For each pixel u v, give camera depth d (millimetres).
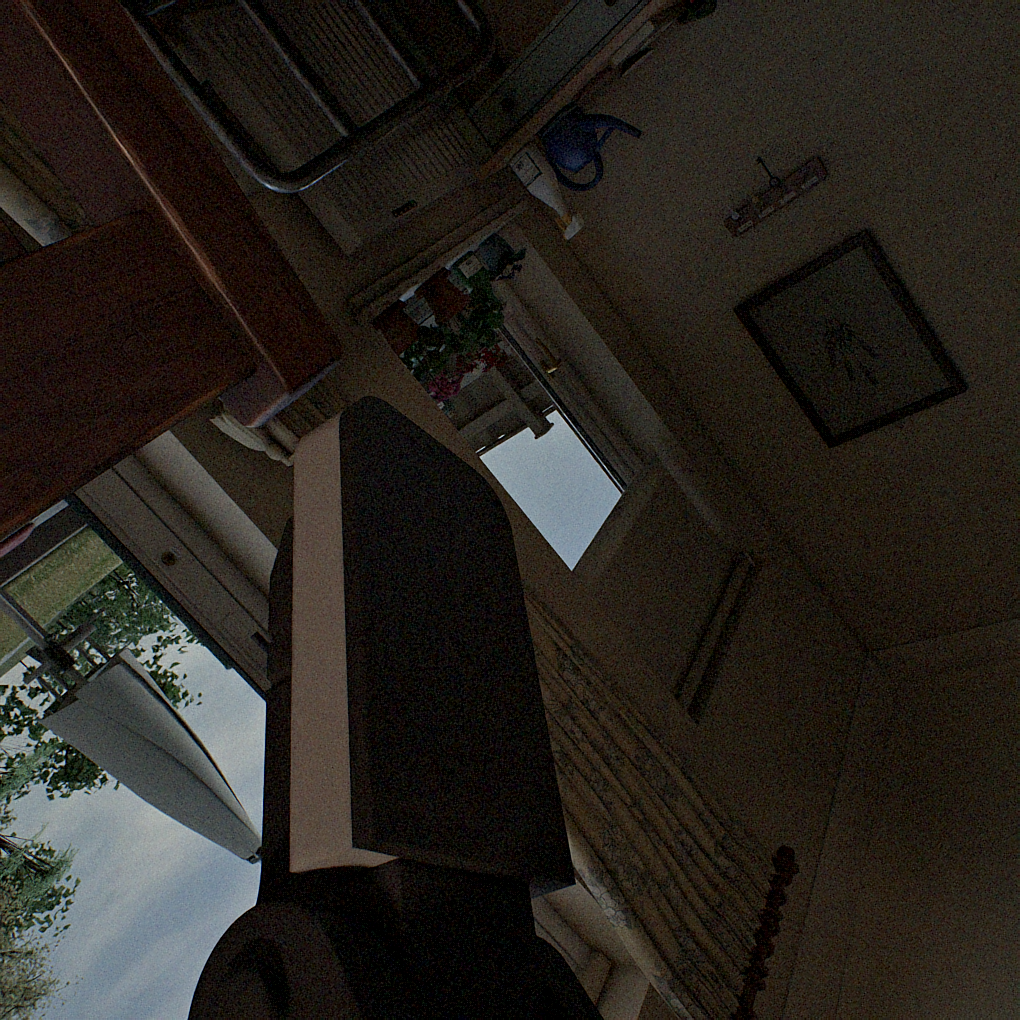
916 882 2358
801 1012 2222
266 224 1954
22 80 291
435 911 51
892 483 2730
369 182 2093
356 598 57
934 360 2431
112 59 295
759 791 2454
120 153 292
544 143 2436
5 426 245
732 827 2137
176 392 291
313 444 68
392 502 66
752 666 2644
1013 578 2728
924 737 2768
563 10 1988
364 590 57
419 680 58
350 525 61
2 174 1427
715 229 2521
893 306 2406
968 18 1973
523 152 2299
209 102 1332
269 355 318
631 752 1958
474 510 77
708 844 2051
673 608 2613
